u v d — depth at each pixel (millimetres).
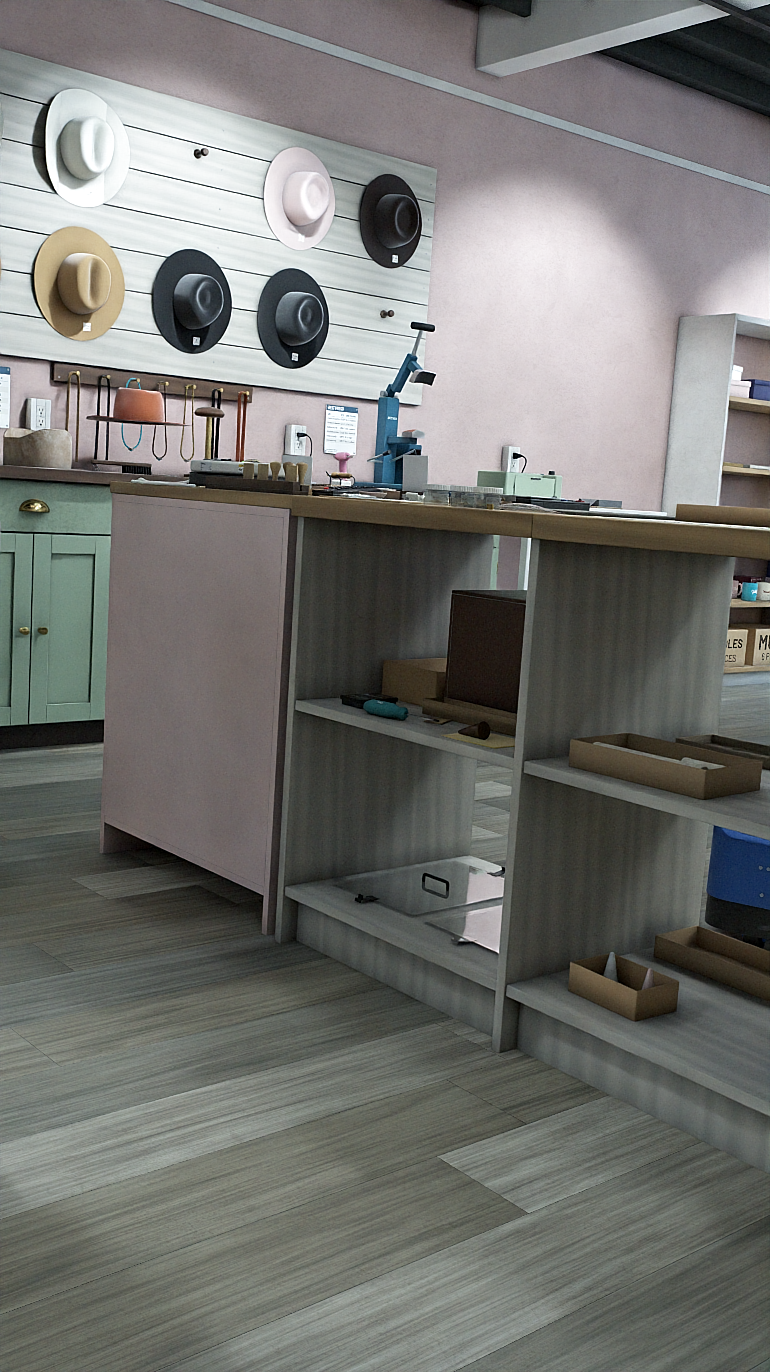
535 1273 1656
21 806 3750
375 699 2658
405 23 5721
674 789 2048
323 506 2581
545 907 2313
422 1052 2278
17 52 4701
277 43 5344
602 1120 2073
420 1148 1947
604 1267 1679
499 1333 1534
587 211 6567
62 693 4512
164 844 3108
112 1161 1857
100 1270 1605
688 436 7095
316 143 5500
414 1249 1690
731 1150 1989
